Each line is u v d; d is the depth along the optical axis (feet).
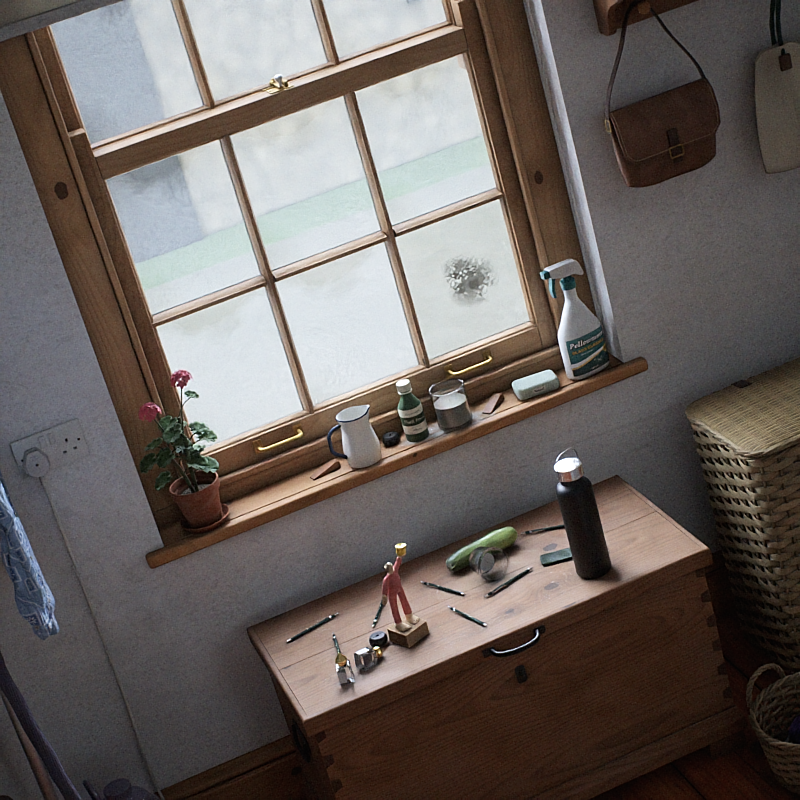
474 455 13.423
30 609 10.949
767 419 12.944
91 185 12.237
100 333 12.533
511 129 13.017
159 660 13.107
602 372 13.517
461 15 12.711
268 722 13.560
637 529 12.807
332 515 13.197
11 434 12.224
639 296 13.458
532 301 13.586
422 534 13.488
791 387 13.259
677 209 13.335
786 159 13.190
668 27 12.860
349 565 13.370
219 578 13.059
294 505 12.962
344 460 13.314
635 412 13.758
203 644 13.182
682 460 14.029
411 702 12.017
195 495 12.705
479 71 12.883
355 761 12.018
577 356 13.410
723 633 14.342
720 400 13.405
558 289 13.576
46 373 12.171
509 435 13.467
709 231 13.479
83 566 12.690
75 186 12.161
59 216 12.189
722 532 13.753
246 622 13.240
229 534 12.867
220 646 13.232
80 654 12.891
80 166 12.174
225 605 13.142
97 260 12.367
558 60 12.667
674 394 13.821
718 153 13.301
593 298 13.533
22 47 11.769
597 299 13.473
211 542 12.841
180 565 12.928
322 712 11.774
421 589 12.837
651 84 12.954
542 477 13.670
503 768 12.423
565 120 12.882
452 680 12.067
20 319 12.000
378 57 12.617
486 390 13.628
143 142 12.263
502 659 12.144
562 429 13.597
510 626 12.109
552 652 12.257
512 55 12.880
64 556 12.620
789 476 12.756
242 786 13.574
